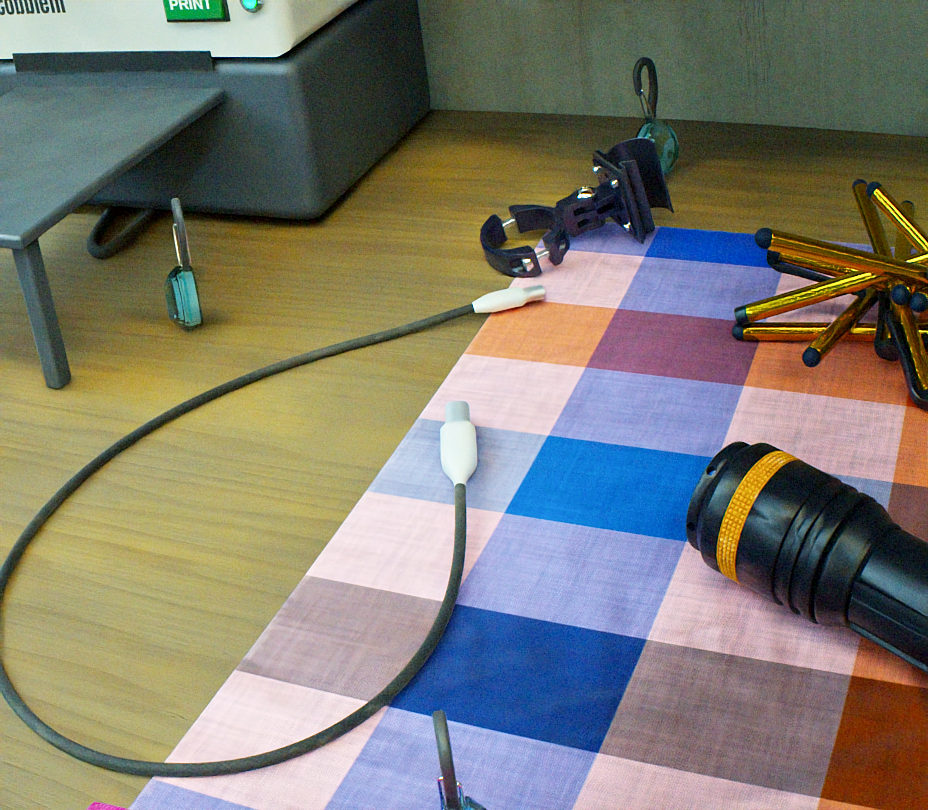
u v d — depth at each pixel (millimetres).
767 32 637
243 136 654
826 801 308
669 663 365
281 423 524
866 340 468
